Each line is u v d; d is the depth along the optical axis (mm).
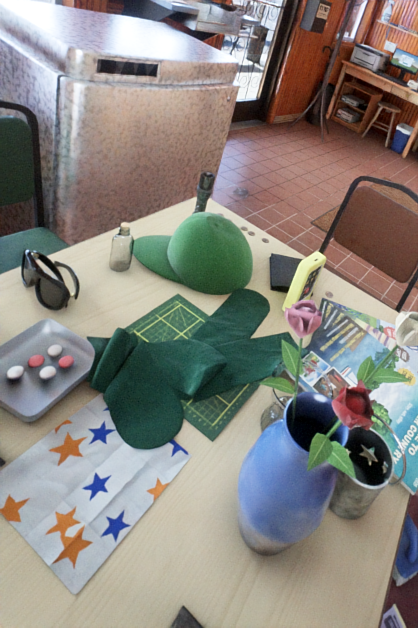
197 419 587
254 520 431
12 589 397
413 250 1382
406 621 696
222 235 836
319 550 502
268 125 4148
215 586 443
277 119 4283
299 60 4106
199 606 426
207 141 1715
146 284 781
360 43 5124
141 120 1373
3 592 394
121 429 541
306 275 788
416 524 833
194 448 554
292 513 416
